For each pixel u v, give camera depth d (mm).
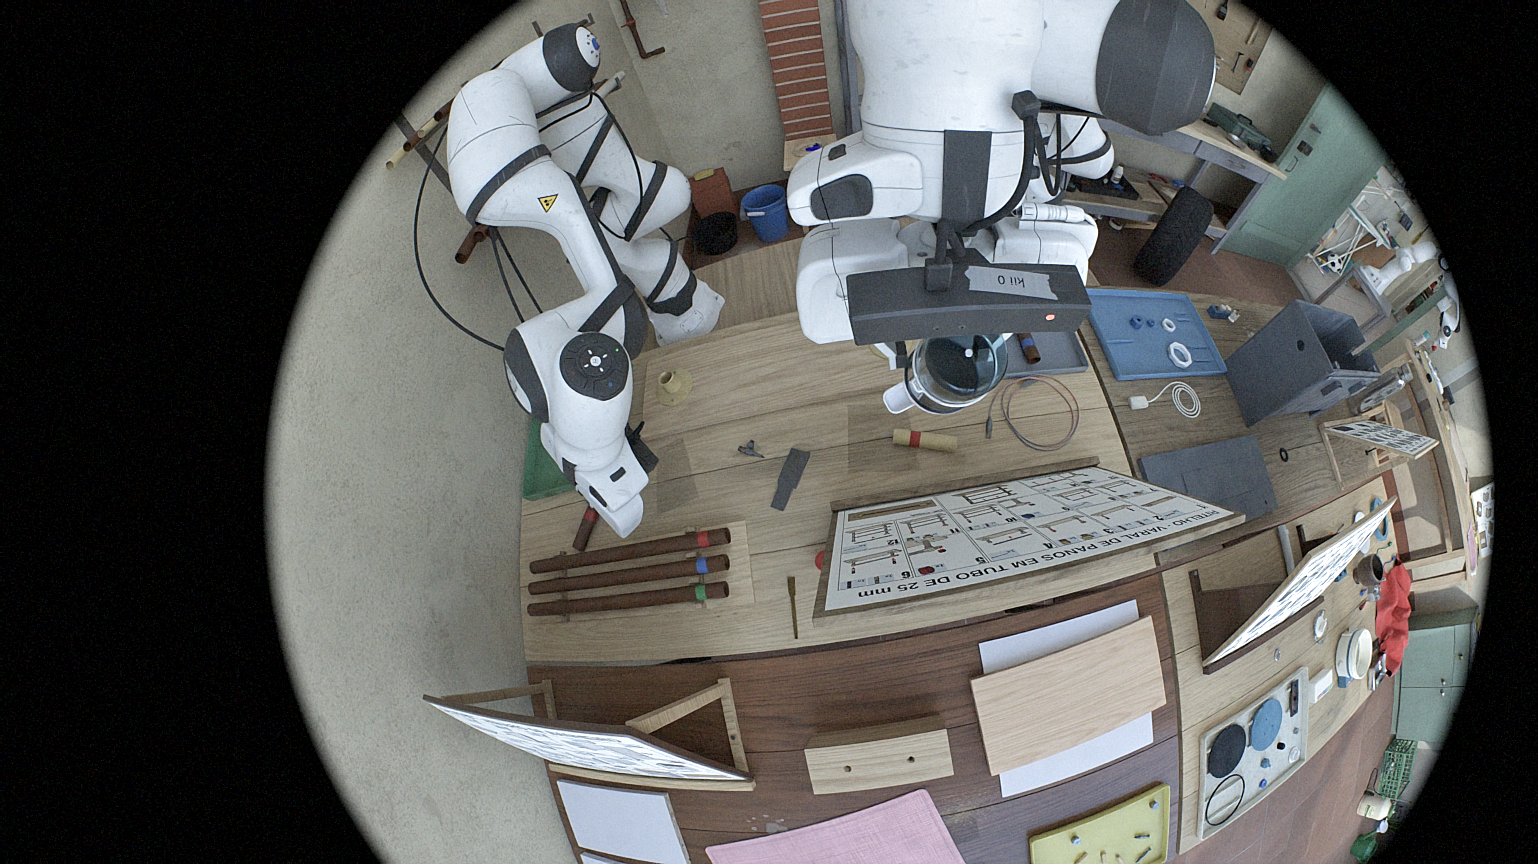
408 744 226
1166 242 1305
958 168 135
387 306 256
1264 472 590
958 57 88
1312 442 621
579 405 283
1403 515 1170
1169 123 111
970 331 191
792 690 545
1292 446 619
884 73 105
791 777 509
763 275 842
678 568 552
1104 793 479
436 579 385
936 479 619
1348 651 446
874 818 487
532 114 170
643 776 486
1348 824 751
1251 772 448
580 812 463
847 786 445
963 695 537
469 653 422
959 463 624
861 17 81
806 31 887
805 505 614
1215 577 560
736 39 898
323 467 167
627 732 274
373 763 144
